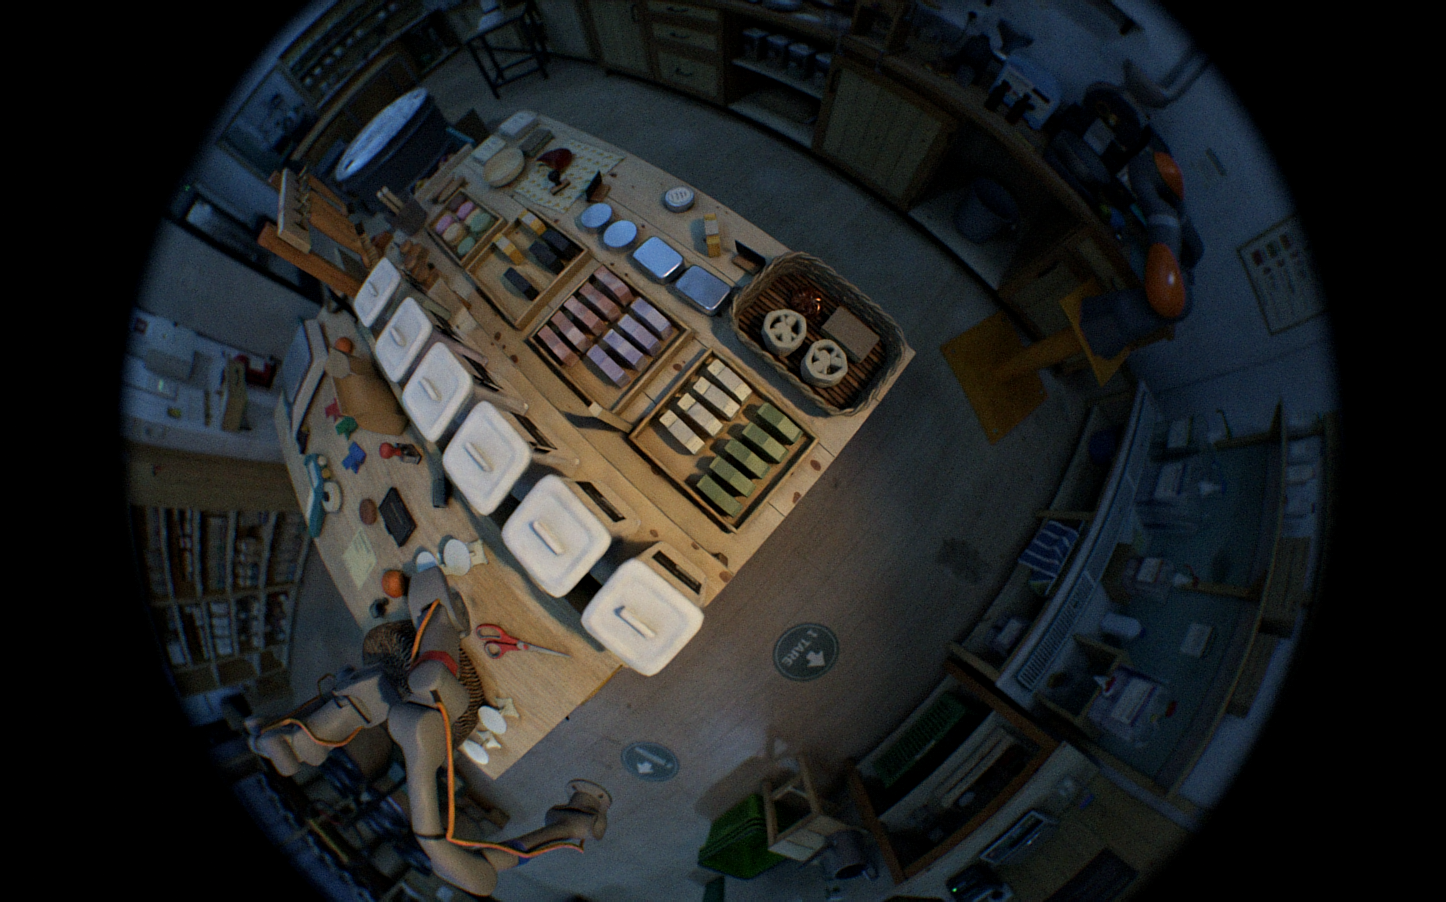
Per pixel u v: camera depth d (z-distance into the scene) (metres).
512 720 0.554
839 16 0.869
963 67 0.761
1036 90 0.643
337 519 0.595
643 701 1.376
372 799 0.701
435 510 0.603
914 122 1.045
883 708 1.369
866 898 0.590
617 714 1.366
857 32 0.816
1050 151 0.734
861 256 1.606
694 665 1.400
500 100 1.808
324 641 1.331
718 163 1.671
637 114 1.731
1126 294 0.685
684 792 1.310
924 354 1.552
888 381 0.736
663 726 1.361
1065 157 0.703
